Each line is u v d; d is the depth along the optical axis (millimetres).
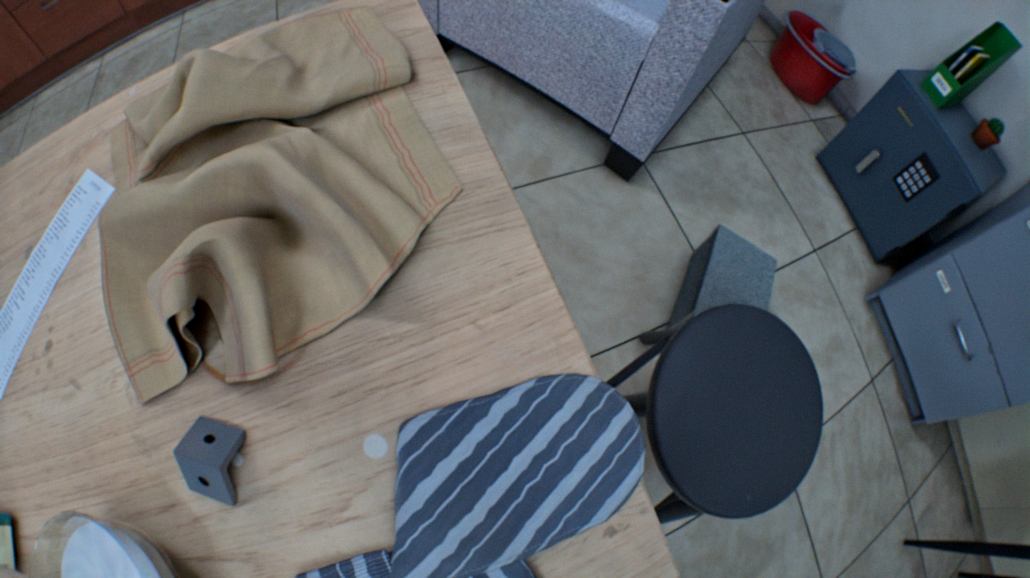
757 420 506
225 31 1294
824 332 1055
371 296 223
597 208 1115
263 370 193
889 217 1051
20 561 143
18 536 149
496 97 1222
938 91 778
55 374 196
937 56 895
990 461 772
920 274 860
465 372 229
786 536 848
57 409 188
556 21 877
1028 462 637
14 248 221
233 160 199
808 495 889
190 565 173
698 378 519
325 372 222
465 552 184
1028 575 586
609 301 1030
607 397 229
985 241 634
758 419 507
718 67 1145
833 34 1289
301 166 216
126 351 197
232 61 226
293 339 224
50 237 228
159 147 211
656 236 1104
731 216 1154
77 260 226
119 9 1111
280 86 241
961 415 764
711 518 864
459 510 192
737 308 556
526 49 1005
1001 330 623
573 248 1069
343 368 224
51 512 163
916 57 979
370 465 208
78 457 181
